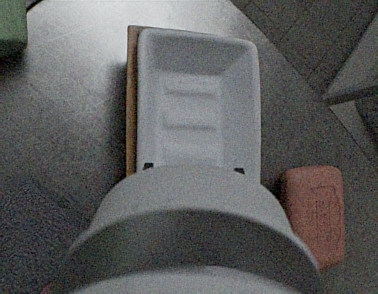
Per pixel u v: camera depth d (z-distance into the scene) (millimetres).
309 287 66
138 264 64
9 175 246
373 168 325
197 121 250
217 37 226
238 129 246
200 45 228
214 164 258
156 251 66
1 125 243
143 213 80
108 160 262
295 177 274
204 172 120
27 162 248
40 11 245
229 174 122
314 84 1421
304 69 1406
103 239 77
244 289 57
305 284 66
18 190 208
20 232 199
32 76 246
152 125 234
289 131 298
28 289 191
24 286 192
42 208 200
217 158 258
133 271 63
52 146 252
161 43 223
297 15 1392
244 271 61
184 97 250
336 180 282
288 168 299
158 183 116
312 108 303
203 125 252
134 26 225
